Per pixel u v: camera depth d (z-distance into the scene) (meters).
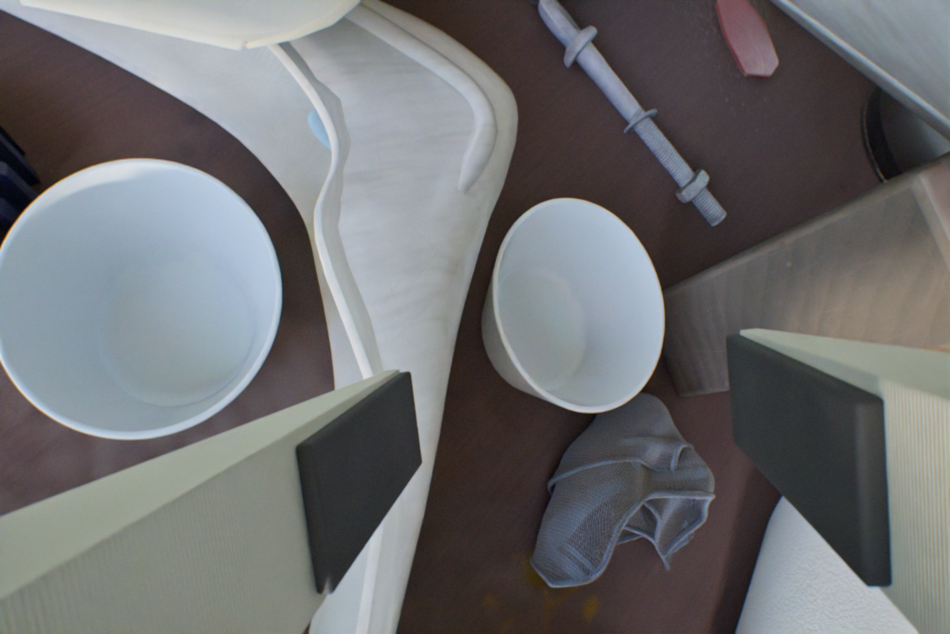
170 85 0.203
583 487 0.195
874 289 0.164
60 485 0.177
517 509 0.226
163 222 0.184
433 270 0.148
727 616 0.248
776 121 0.331
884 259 0.159
